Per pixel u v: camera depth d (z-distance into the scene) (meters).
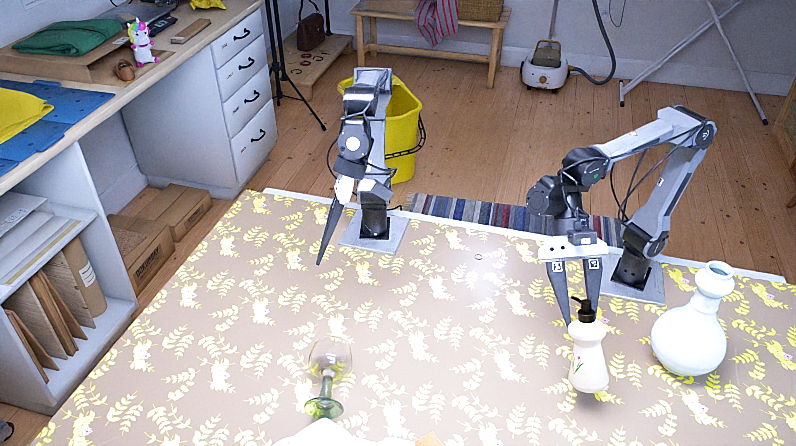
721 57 3.950
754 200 3.038
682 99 3.932
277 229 1.613
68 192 2.014
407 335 1.318
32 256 1.843
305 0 4.485
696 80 4.062
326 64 4.060
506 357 1.270
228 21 2.576
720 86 4.044
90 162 2.743
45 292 1.924
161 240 2.608
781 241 2.781
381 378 1.227
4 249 1.870
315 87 4.075
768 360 1.263
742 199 3.045
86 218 1.998
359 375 1.233
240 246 1.557
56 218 1.994
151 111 2.805
